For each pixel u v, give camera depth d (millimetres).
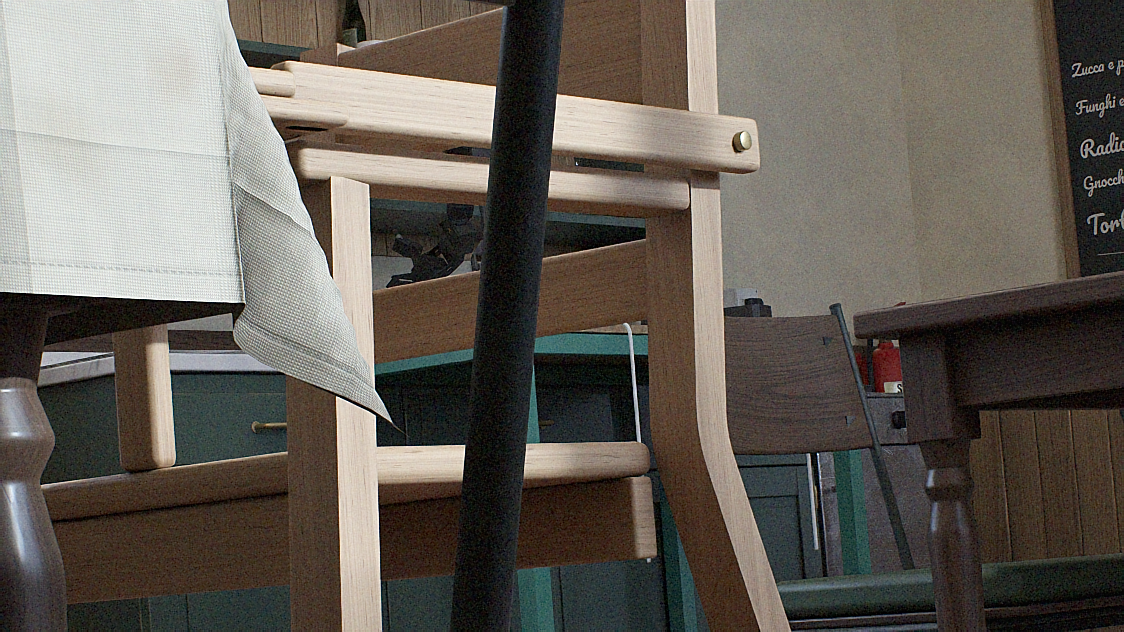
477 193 1486
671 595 5351
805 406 3504
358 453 1367
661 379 1625
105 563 1540
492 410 682
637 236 5991
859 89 7042
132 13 1014
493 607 686
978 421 2905
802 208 6784
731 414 3390
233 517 1465
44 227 961
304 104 1347
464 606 687
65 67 984
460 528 690
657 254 1641
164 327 1515
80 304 1116
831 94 6943
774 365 3494
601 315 1678
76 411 4550
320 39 5558
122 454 1518
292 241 1041
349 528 1350
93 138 988
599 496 1617
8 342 1013
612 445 1595
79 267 972
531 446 1542
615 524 1608
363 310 1393
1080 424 6803
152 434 1502
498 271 680
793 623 3198
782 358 3510
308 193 1407
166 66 1023
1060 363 2790
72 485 1548
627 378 5290
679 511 1620
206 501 1476
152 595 1513
